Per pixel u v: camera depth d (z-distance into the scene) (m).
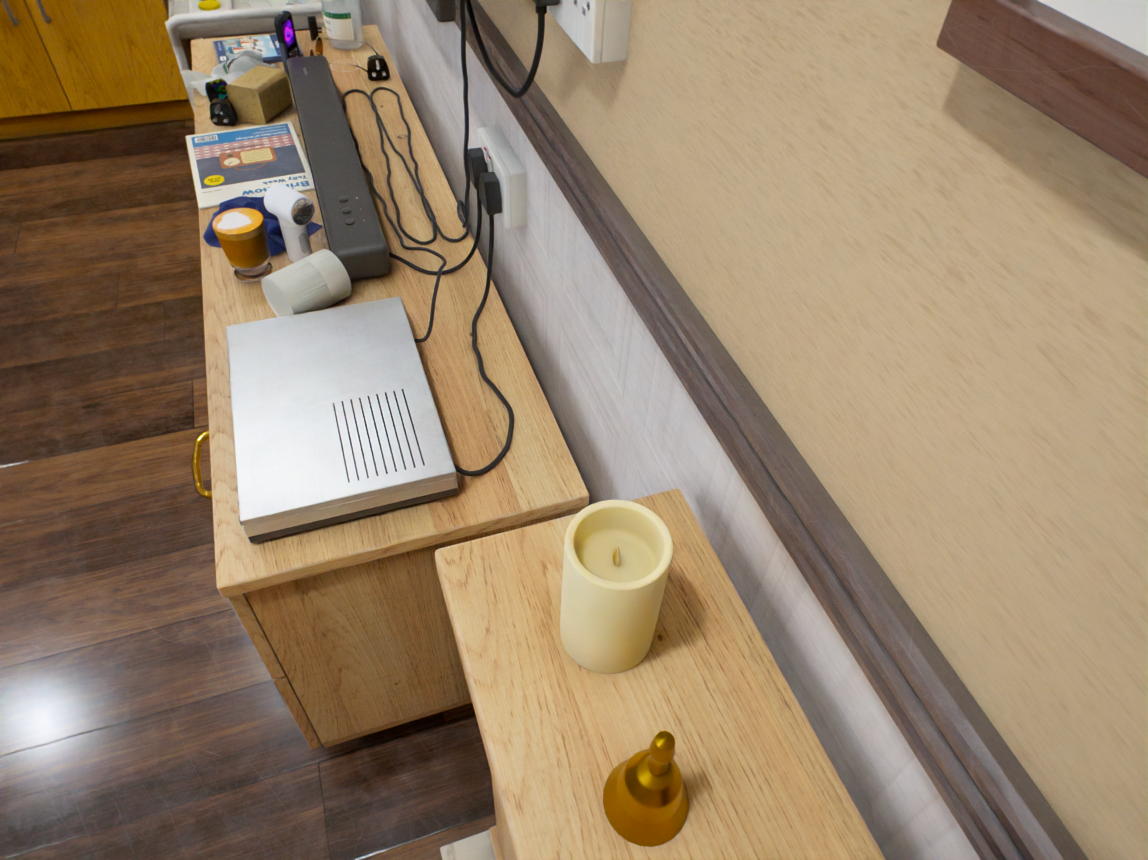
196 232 2.424
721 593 0.655
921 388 0.428
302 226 1.240
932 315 0.408
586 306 0.970
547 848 0.517
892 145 0.408
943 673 0.451
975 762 0.422
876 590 0.488
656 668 0.607
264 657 1.034
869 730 0.555
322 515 0.922
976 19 0.317
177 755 1.356
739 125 0.545
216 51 1.828
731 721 0.581
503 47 1.036
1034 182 0.333
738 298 0.600
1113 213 0.303
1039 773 0.406
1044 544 0.370
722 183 0.585
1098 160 0.304
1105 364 0.320
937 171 0.383
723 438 0.631
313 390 1.028
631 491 0.960
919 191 0.397
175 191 2.579
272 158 1.523
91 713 1.400
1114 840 0.368
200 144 1.549
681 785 0.506
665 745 0.459
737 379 0.614
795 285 0.522
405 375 1.055
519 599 0.643
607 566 0.556
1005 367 0.369
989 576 0.409
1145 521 0.318
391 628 1.083
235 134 1.582
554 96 0.912
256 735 1.385
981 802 0.424
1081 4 0.288
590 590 0.523
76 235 2.389
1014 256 0.351
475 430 1.062
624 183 0.767
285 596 0.952
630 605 0.528
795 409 0.556
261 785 1.328
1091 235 0.314
